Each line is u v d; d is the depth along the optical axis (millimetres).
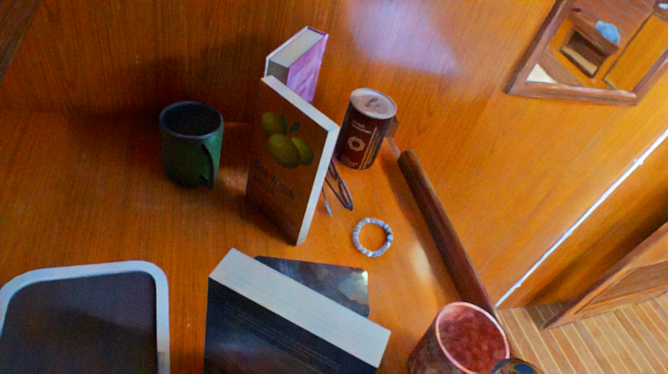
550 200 1159
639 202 1288
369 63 705
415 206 691
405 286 574
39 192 536
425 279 590
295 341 299
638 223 1395
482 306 540
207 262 525
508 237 1259
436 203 648
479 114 852
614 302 1664
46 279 458
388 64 715
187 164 568
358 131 663
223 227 568
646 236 1487
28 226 500
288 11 609
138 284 484
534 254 1385
